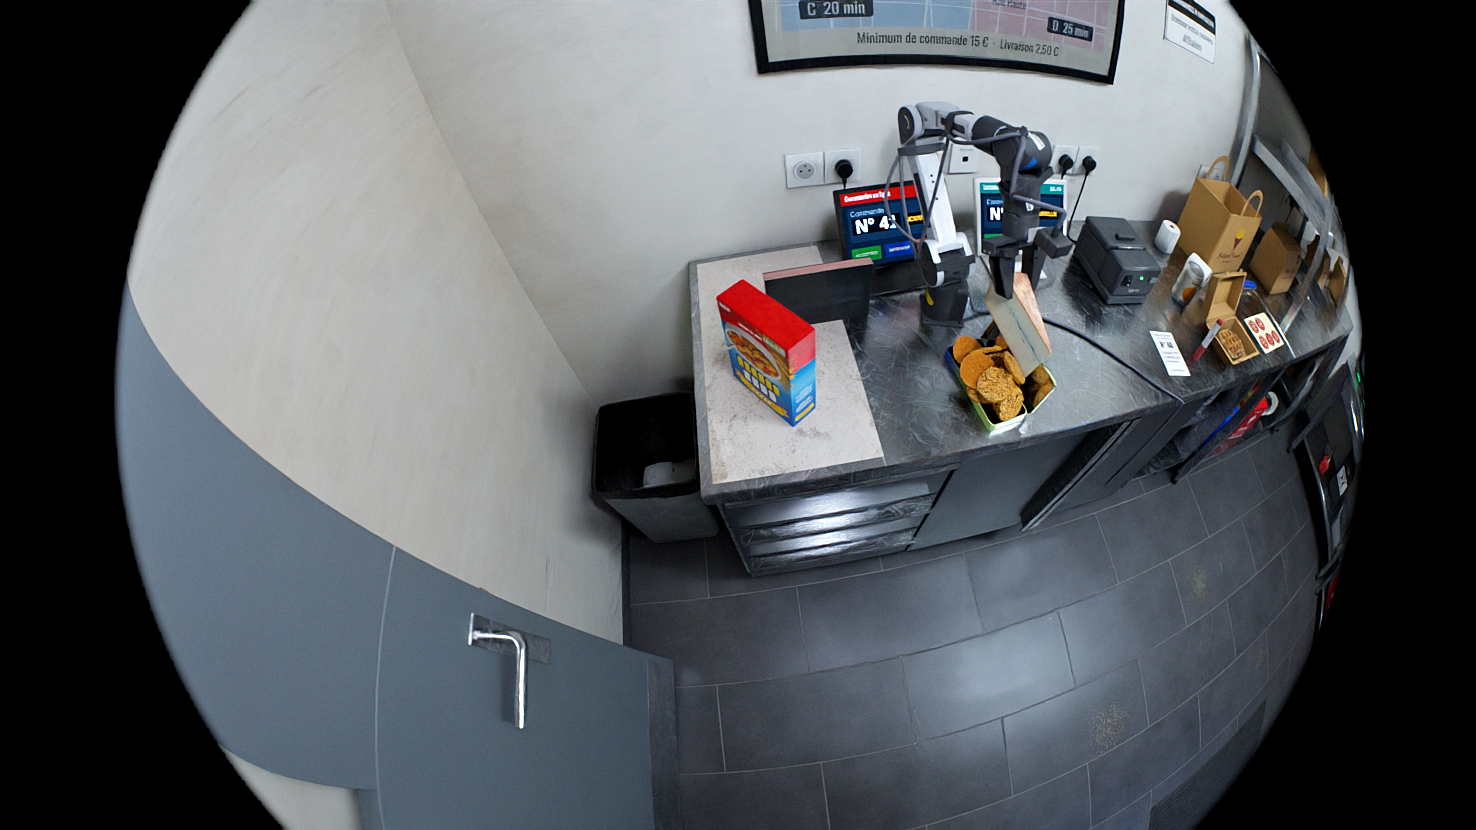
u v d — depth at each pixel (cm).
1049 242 54.2
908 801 106.3
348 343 53.7
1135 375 79.9
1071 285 96.2
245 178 30.9
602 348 138.7
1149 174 95.9
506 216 98.3
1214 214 81.5
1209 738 78.2
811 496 94.2
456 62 66.7
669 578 160.6
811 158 95.5
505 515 92.1
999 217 91.8
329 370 49.4
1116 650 117.5
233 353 32.1
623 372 148.7
